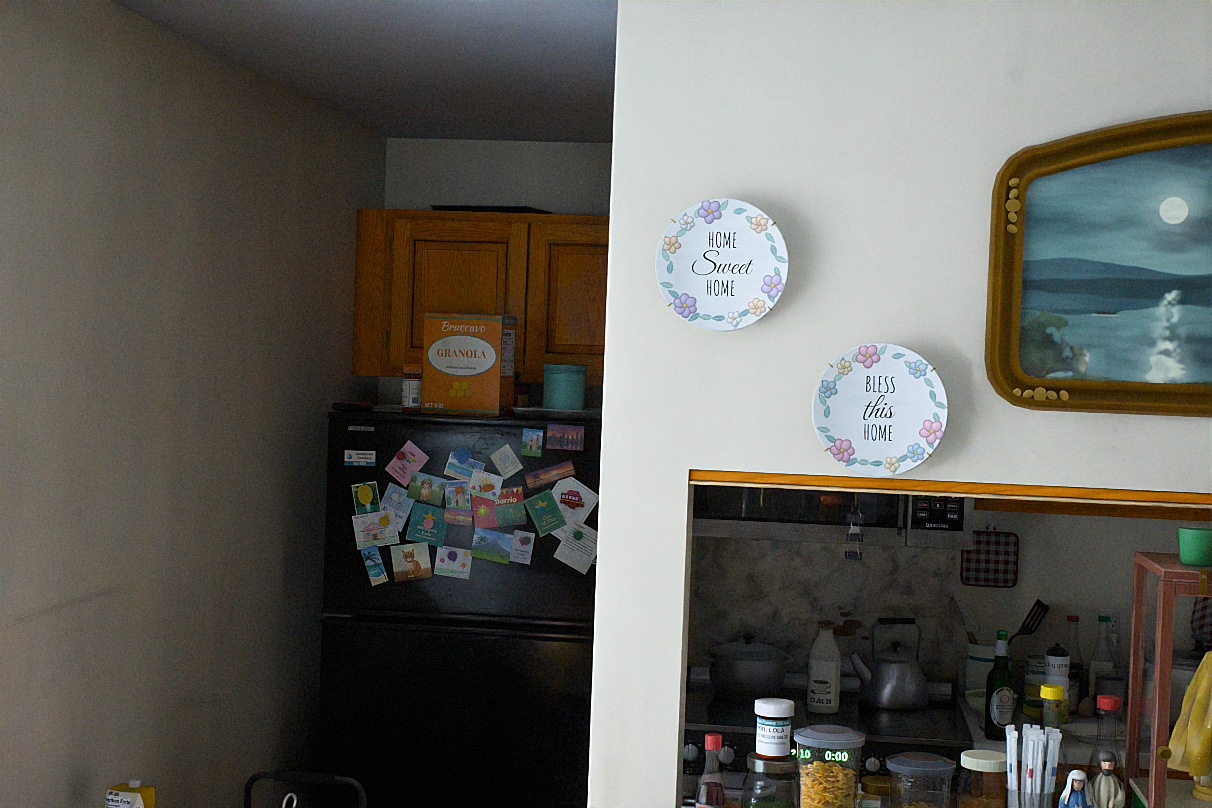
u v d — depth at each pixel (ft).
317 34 11.480
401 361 16.098
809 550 16.744
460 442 14.061
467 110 14.916
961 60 8.271
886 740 14.609
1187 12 8.141
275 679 14.347
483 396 14.432
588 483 13.943
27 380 9.697
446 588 14.105
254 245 13.377
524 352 16.338
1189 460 8.191
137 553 11.350
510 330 14.622
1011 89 8.246
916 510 15.336
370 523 14.162
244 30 11.440
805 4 8.353
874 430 8.303
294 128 14.238
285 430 14.330
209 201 12.382
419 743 14.165
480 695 14.094
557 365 14.430
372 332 16.191
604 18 10.539
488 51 11.882
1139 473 8.220
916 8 8.290
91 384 10.535
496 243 16.000
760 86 8.388
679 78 8.434
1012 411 8.284
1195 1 8.136
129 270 11.030
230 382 12.969
